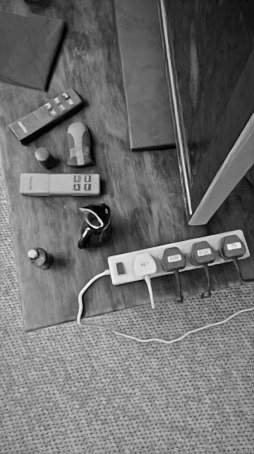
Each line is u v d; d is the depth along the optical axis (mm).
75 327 1158
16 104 853
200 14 519
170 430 1081
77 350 1140
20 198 793
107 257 755
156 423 1086
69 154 819
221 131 444
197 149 598
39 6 914
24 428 1089
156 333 1150
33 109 850
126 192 794
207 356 1131
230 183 509
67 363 1131
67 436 1082
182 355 1132
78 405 1101
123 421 1088
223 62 432
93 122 840
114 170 808
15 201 791
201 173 568
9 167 812
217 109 468
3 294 1190
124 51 861
